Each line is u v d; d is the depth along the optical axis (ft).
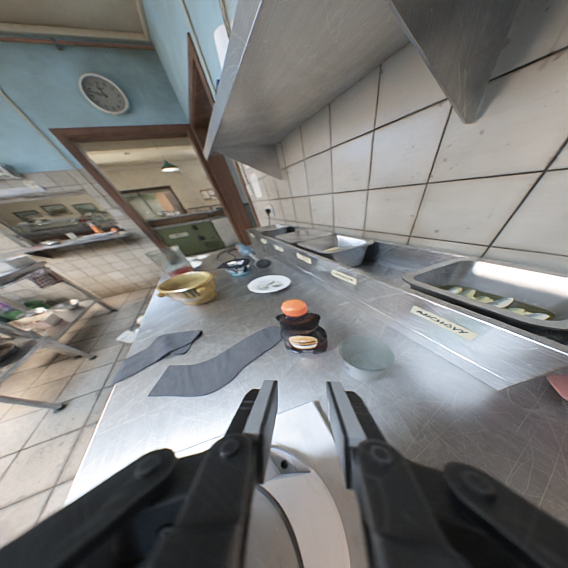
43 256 6.035
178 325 1.385
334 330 1.121
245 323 1.300
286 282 1.740
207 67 2.705
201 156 5.984
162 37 3.591
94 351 4.704
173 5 2.587
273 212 3.551
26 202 16.031
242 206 7.158
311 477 0.481
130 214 6.306
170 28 3.069
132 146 10.978
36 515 2.136
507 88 0.737
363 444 0.170
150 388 0.916
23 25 3.666
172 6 2.625
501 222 0.959
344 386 0.799
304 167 2.068
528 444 0.563
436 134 0.989
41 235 10.253
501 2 0.604
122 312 6.448
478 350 0.684
